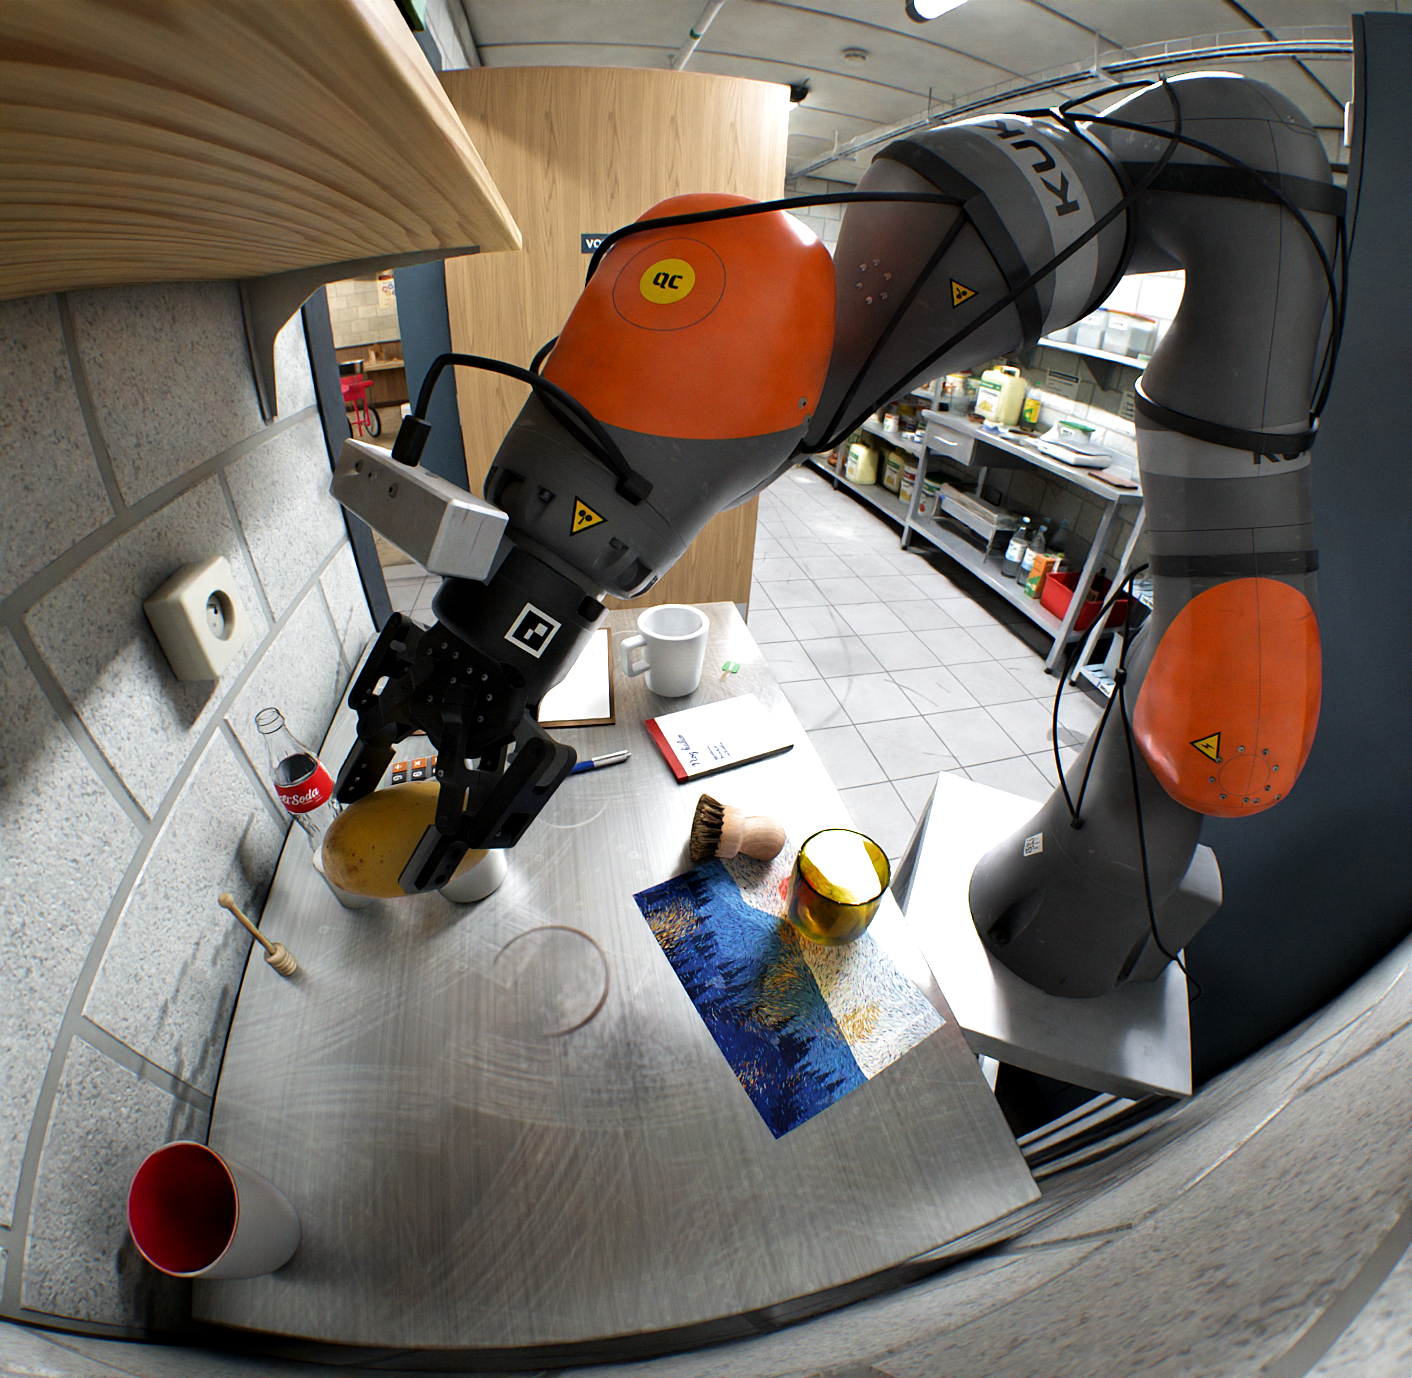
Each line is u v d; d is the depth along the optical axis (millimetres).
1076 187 196
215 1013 354
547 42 1625
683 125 1281
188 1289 191
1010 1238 297
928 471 3700
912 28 1351
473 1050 375
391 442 5858
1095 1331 88
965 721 2139
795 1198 301
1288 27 474
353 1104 327
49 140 57
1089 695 2313
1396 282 281
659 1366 205
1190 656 340
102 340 266
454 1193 289
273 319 480
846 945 463
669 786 612
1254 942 560
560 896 494
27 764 219
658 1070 374
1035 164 193
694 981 434
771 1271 262
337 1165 289
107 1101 211
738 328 210
